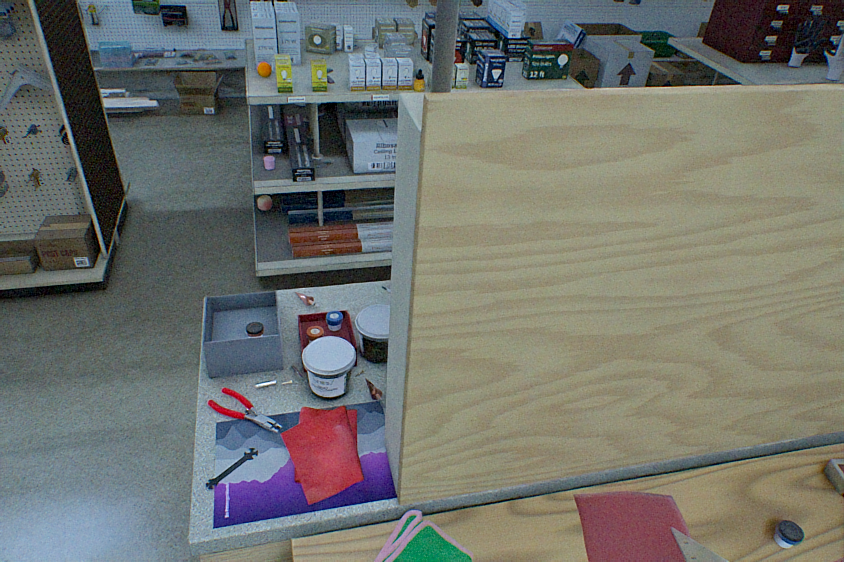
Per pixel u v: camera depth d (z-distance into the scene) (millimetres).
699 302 857
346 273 3010
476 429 914
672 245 779
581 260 760
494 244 714
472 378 844
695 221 764
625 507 1009
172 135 4141
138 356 2479
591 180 691
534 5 5157
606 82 4888
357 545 931
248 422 1103
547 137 645
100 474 2038
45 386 2326
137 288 2823
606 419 974
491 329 796
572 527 976
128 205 3395
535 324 809
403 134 707
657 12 5490
